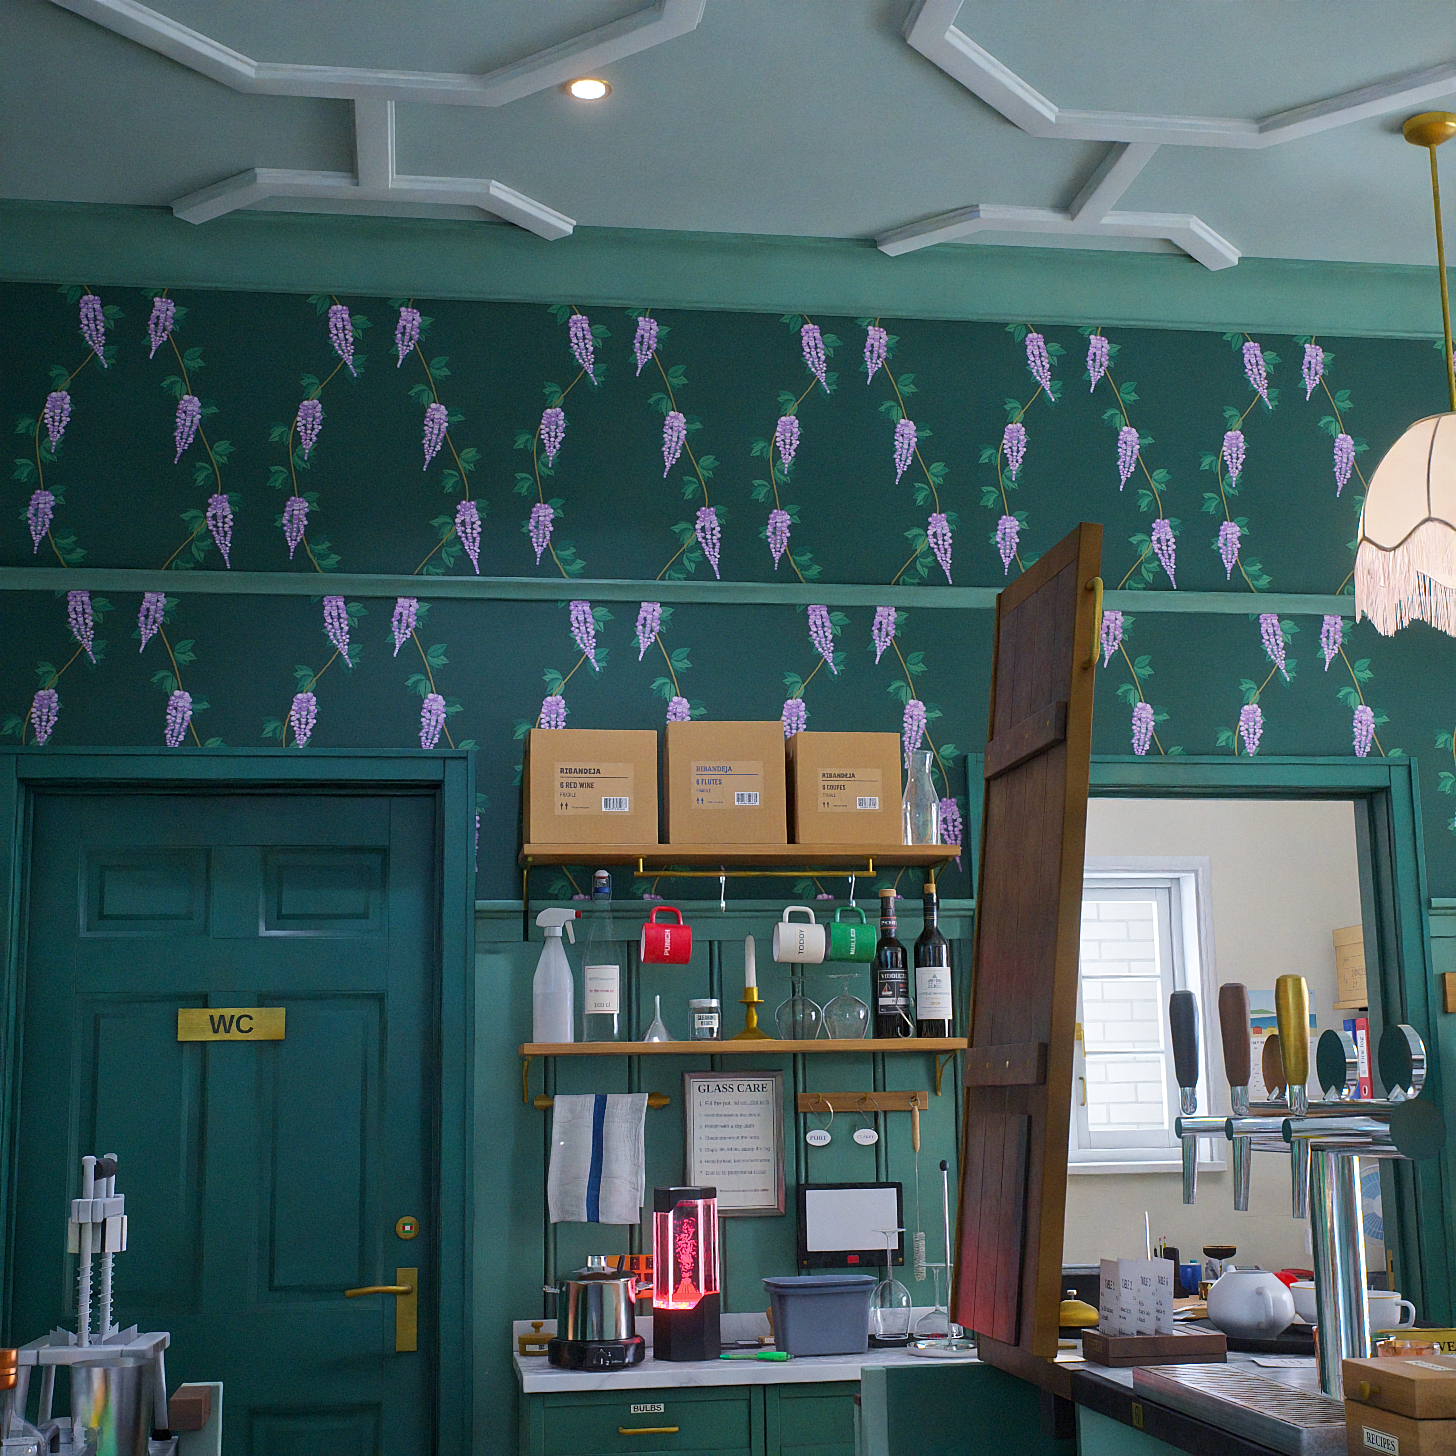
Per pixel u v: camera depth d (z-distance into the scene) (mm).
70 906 4301
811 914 4249
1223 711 4653
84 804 4343
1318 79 3895
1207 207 4451
